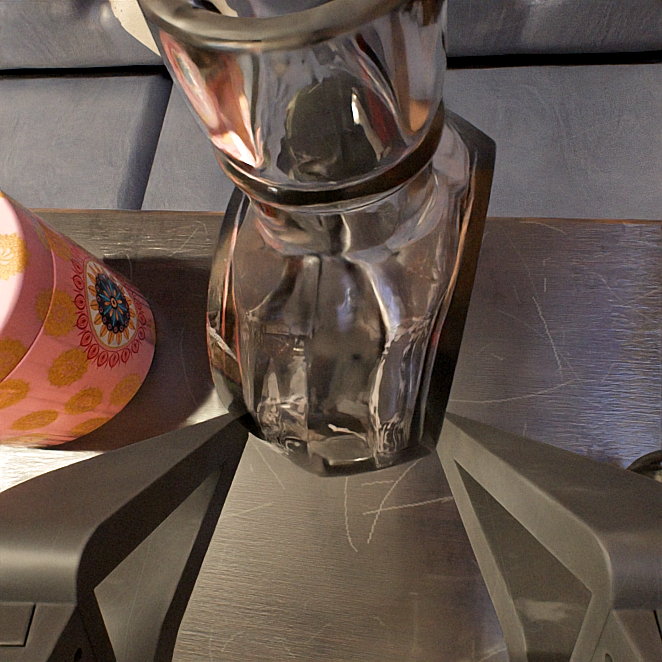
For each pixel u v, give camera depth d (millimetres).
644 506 76
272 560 222
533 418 225
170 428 246
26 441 229
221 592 221
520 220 253
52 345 189
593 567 69
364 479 227
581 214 571
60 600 67
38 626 65
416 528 218
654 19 552
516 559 105
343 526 223
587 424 221
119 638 94
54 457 249
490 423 227
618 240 243
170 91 722
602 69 618
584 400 224
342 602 214
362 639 209
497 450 104
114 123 693
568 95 614
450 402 232
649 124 590
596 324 233
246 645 214
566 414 224
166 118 685
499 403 229
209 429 121
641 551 67
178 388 251
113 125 692
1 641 63
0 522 71
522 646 93
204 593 222
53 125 706
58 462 248
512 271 246
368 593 214
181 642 218
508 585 100
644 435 217
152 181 658
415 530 218
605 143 591
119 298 232
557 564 104
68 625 65
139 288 270
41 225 196
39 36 655
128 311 237
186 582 106
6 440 219
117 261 276
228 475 130
